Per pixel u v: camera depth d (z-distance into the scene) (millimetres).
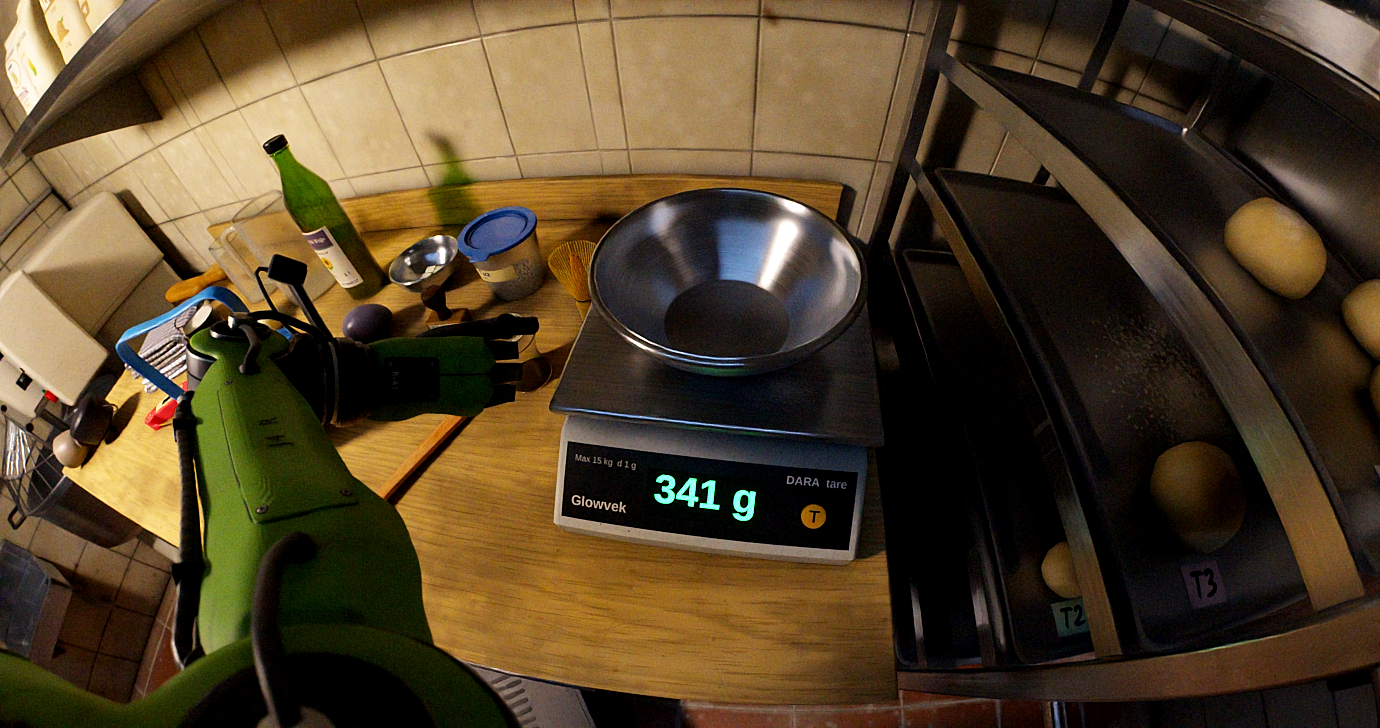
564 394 373
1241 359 132
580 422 379
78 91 205
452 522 398
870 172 632
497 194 676
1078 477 277
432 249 636
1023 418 479
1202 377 332
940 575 510
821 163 630
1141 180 281
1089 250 458
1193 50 358
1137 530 245
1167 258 176
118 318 612
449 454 446
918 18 437
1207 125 413
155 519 356
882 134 579
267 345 192
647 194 673
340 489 120
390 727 58
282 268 219
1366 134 149
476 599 353
